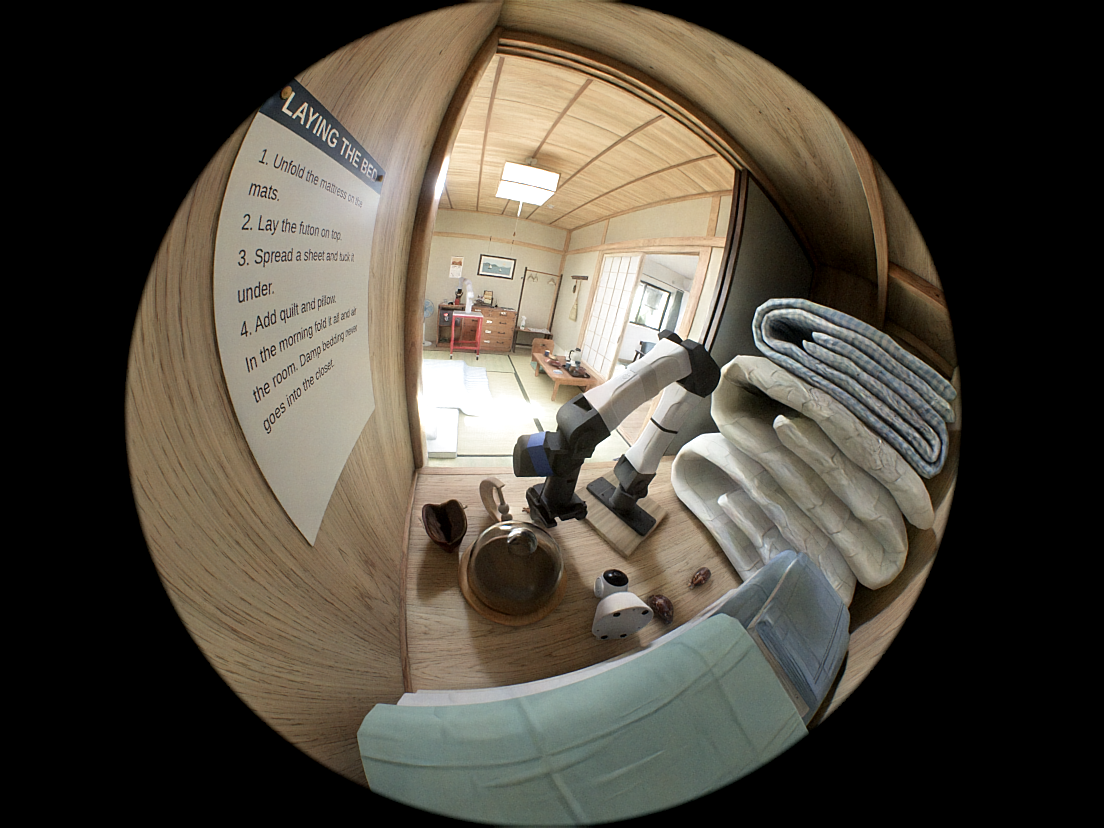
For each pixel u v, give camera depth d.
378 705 0.050
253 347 0.063
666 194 1.476
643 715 0.059
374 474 0.275
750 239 0.482
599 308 3.038
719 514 0.522
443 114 0.182
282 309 0.082
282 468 0.093
